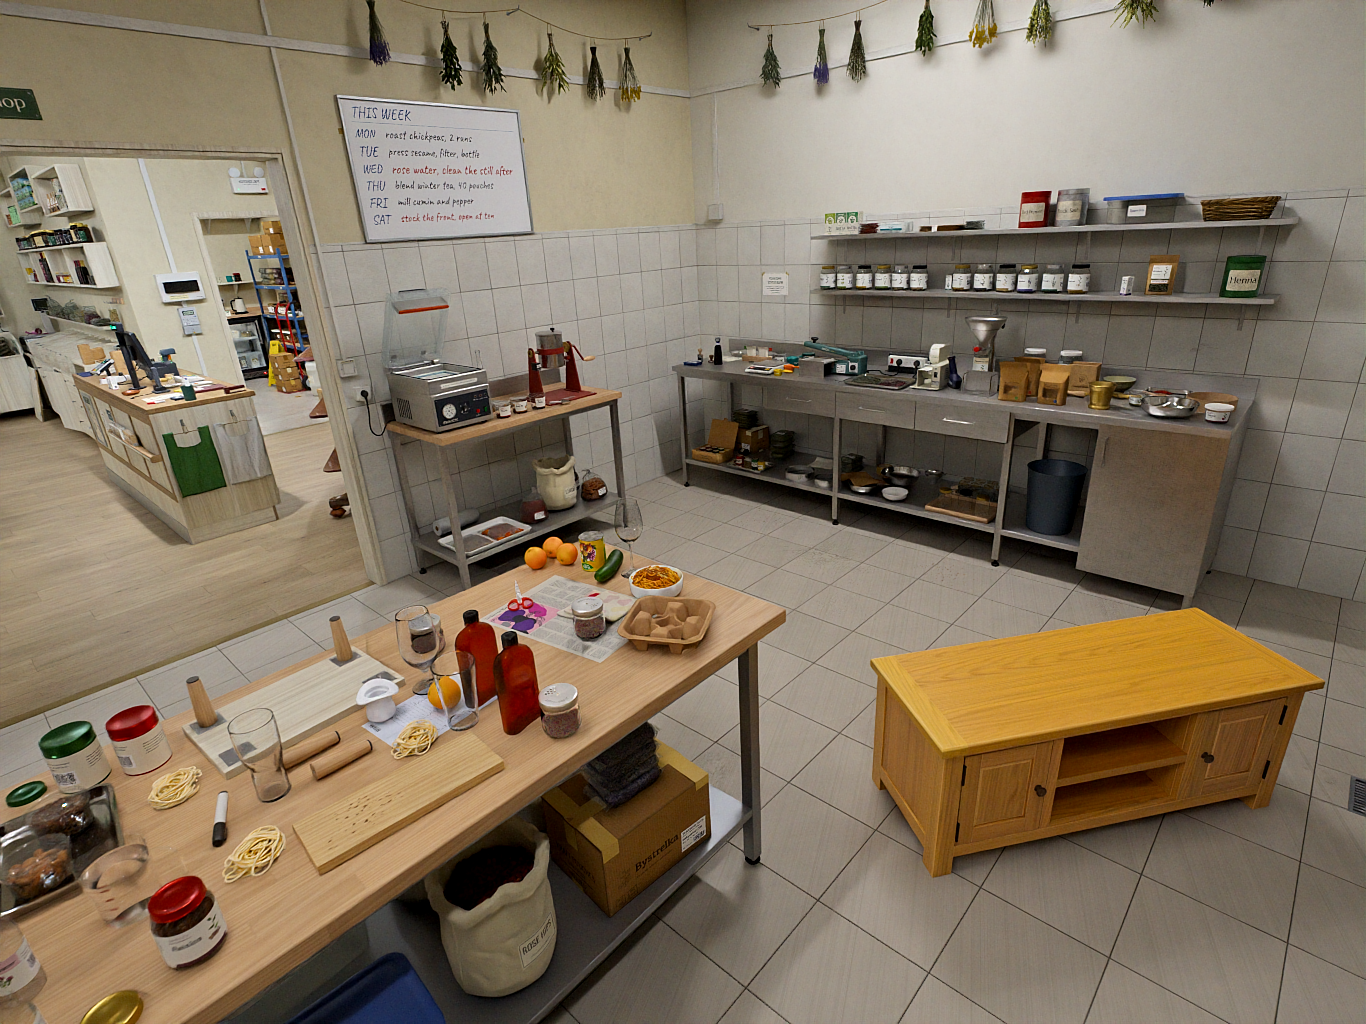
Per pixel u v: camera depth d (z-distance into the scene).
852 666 3.113
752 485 5.313
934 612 3.497
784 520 4.662
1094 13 3.359
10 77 2.598
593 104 4.434
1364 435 3.190
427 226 3.829
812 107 4.425
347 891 1.135
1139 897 2.011
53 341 8.238
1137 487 3.300
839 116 4.329
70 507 5.654
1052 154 3.654
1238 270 3.150
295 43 3.207
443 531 4.120
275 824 1.274
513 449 4.549
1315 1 2.885
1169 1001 1.747
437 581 4.096
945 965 1.860
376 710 1.512
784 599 3.693
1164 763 2.118
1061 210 3.550
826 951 1.912
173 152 2.982
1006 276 3.829
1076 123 3.545
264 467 4.986
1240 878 2.051
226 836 1.254
